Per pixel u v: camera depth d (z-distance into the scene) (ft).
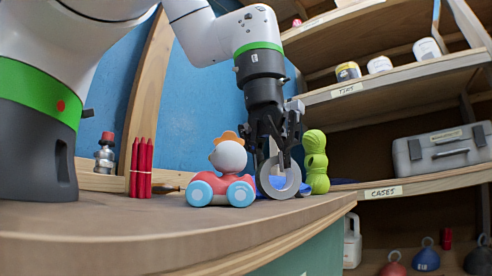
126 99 2.037
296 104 1.221
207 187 0.645
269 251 0.403
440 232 1.857
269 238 0.401
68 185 0.372
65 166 0.384
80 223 0.198
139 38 2.234
